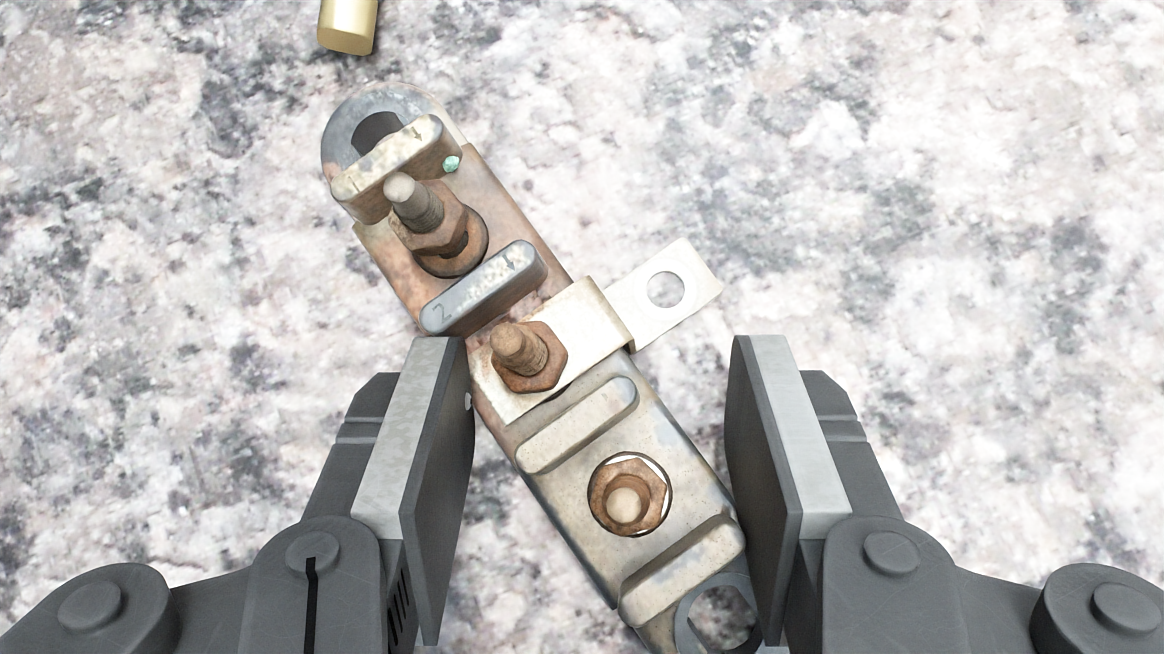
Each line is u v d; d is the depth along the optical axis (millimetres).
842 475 91
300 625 69
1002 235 133
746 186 138
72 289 146
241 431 139
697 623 127
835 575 73
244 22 152
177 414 141
